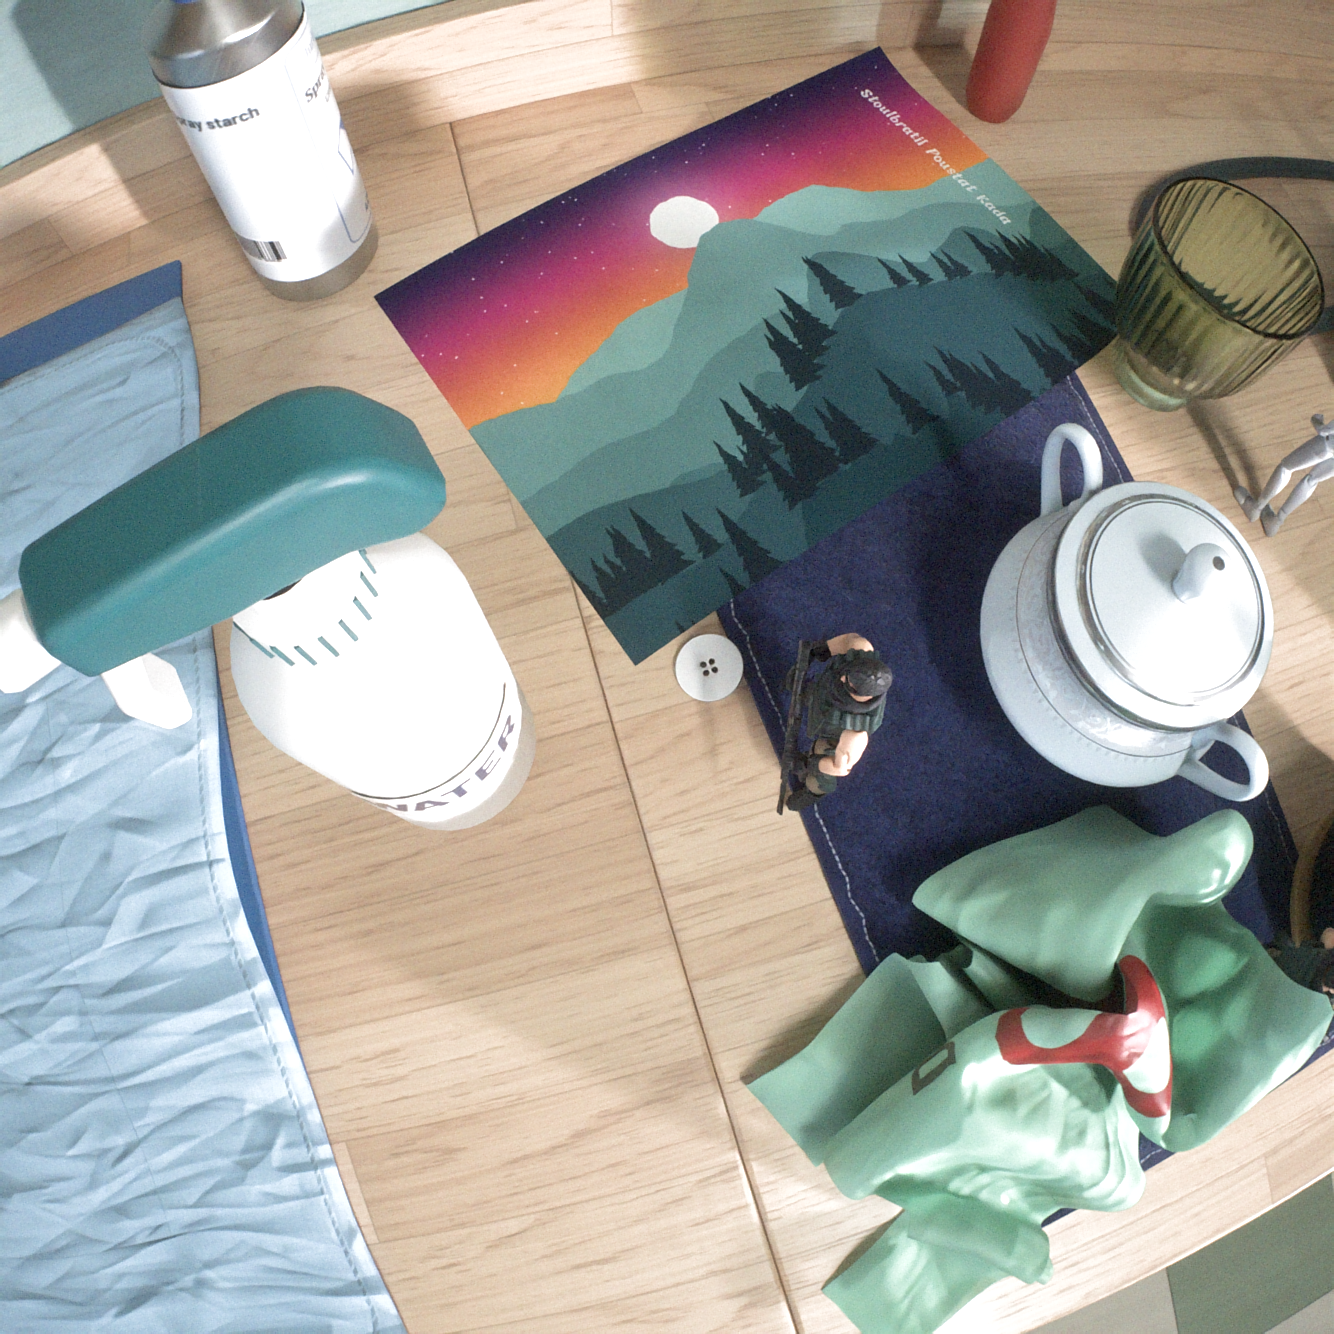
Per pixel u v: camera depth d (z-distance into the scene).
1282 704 0.390
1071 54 0.485
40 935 0.351
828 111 0.462
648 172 0.448
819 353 0.419
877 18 0.452
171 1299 0.315
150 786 0.366
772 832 0.375
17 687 0.162
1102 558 0.303
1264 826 0.373
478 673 0.259
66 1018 0.343
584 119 0.458
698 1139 0.347
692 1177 0.344
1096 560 0.304
